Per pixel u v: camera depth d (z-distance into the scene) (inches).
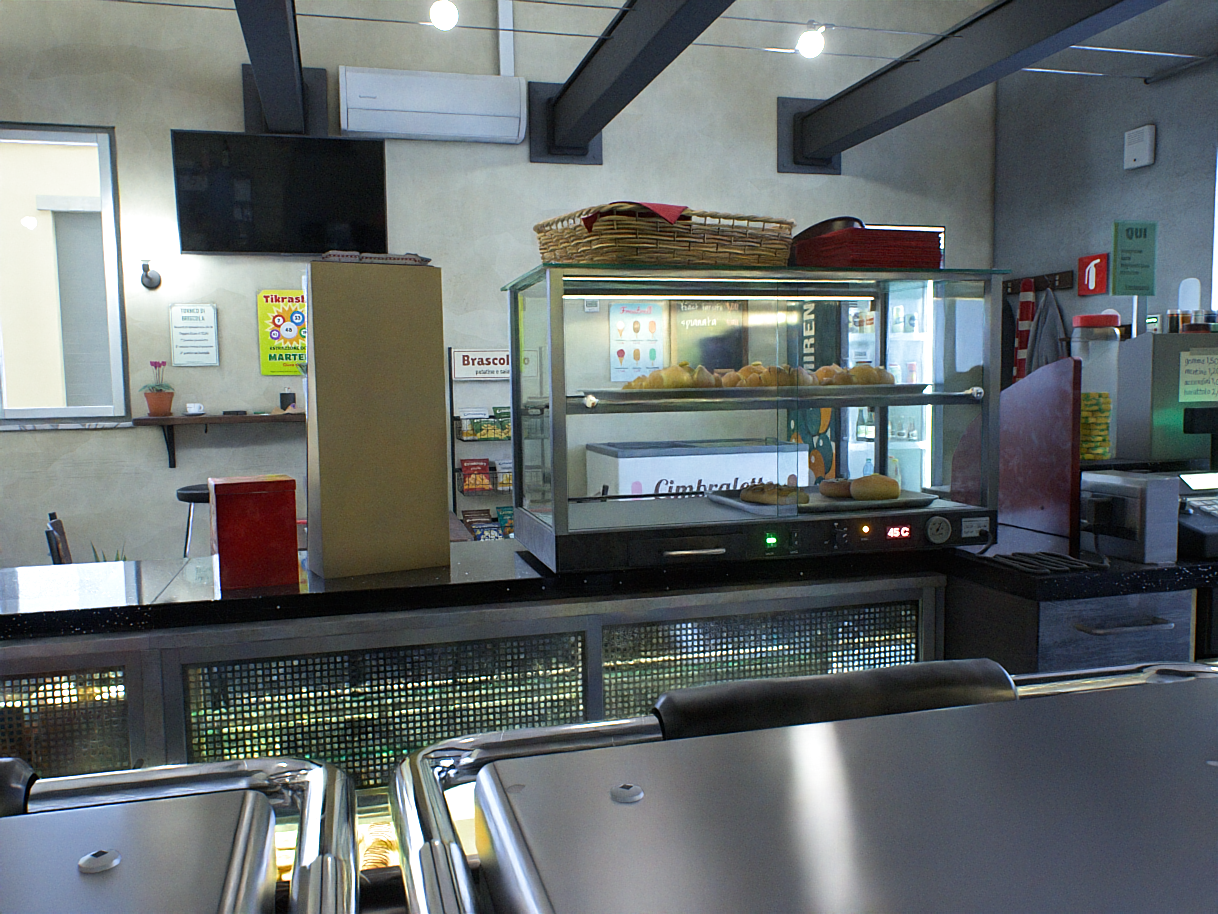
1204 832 7.21
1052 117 215.43
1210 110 176.86
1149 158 188.87
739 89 216.86
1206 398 71.83
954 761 8.61
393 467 59.89
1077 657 57.34
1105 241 202.08
